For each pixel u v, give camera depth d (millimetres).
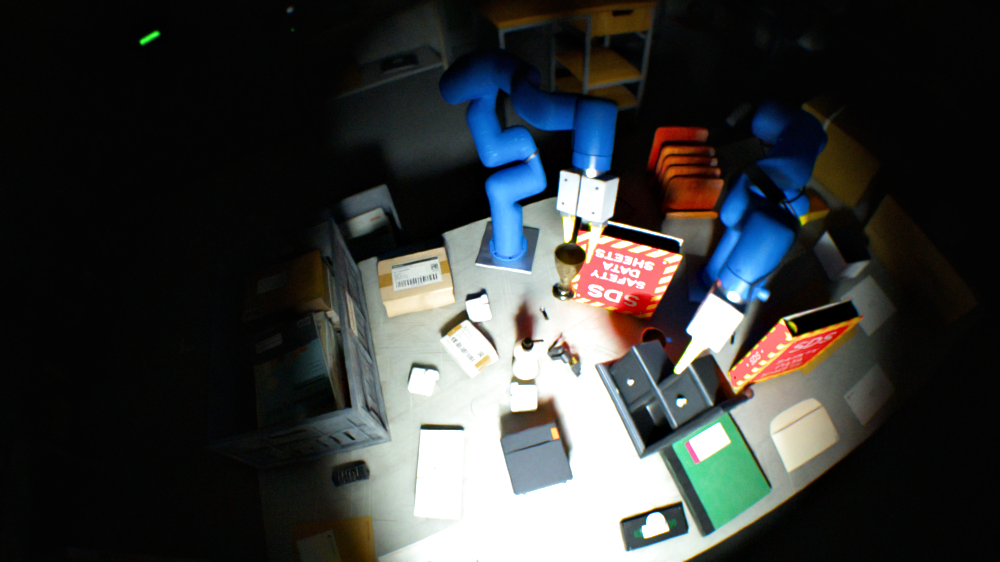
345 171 3006
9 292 2033
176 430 2117
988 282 1210
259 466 1071
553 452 872
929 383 1228
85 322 2632
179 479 1948
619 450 935
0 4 1909
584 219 971
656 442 714
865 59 1933
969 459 937
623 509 857
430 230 2503
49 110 2788
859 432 747
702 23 3453
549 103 689
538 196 2476
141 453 2077
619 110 2478
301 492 1048
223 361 1065
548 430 902
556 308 1188
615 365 832
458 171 2743
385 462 1052
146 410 2233
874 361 822
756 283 495
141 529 1818
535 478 851
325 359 1064
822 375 864
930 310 781
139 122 2851
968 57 1036
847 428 767
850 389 813
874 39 1511
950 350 722
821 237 1013
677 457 865
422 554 904
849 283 968
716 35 3274
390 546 930
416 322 1264
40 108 2667
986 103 879
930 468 1036
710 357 676
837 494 1195
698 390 633
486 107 1024
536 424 1022
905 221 793
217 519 1794
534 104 712
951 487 932
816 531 1155
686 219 1251
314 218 1829
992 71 891
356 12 2743
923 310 811
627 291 1039
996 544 641
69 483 2050
